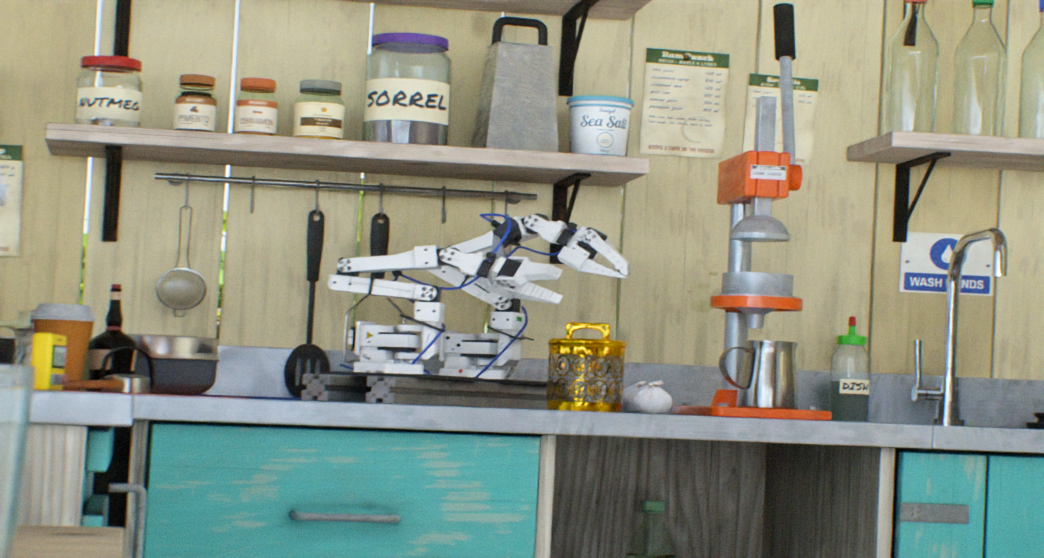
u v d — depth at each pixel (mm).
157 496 2822
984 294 3650
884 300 3626
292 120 3487
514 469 2897
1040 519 3010
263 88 3332
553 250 3534
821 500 3240
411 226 3509
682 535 3511
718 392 3343
